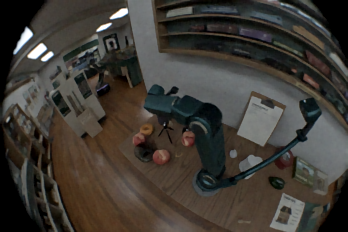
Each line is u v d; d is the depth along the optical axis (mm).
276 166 470
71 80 1197
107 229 678
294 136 435
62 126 2121
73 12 719
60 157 1375
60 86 1044
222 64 530
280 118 449
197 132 212
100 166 1330
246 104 582
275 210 289
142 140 653
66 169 1206
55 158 1335
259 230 244
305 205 186
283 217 231
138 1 472
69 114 1350
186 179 522
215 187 391
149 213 911
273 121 484
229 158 576
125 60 2398
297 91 318
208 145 215
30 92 1157
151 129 743
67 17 713
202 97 771
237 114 667
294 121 401
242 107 613
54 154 1407
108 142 1657
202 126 195
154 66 860
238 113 658
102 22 2713
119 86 3227
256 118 550
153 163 600
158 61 797
